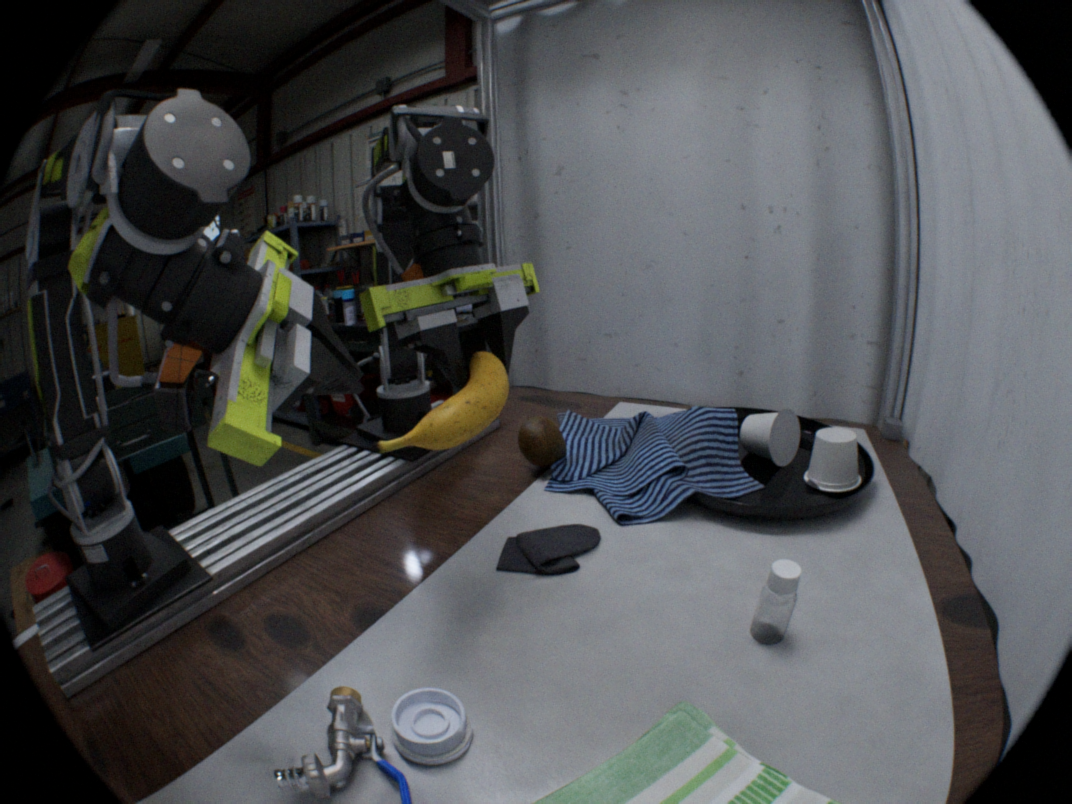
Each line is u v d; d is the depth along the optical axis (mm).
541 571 490
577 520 594
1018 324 317
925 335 676
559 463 725
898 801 153
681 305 976
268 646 363
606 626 406
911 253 675
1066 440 213
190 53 2153
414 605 440
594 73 890
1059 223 188
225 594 419
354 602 440
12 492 1840
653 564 494
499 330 427
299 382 239
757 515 530
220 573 415
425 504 647
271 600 429
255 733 260
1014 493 301
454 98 2345
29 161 1662
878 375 813
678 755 252
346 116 2688
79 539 286
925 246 643
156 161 119
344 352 299
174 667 304
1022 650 186
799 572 337
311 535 539
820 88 691
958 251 497
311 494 601
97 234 153
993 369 396
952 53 299
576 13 852
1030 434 281
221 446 186
